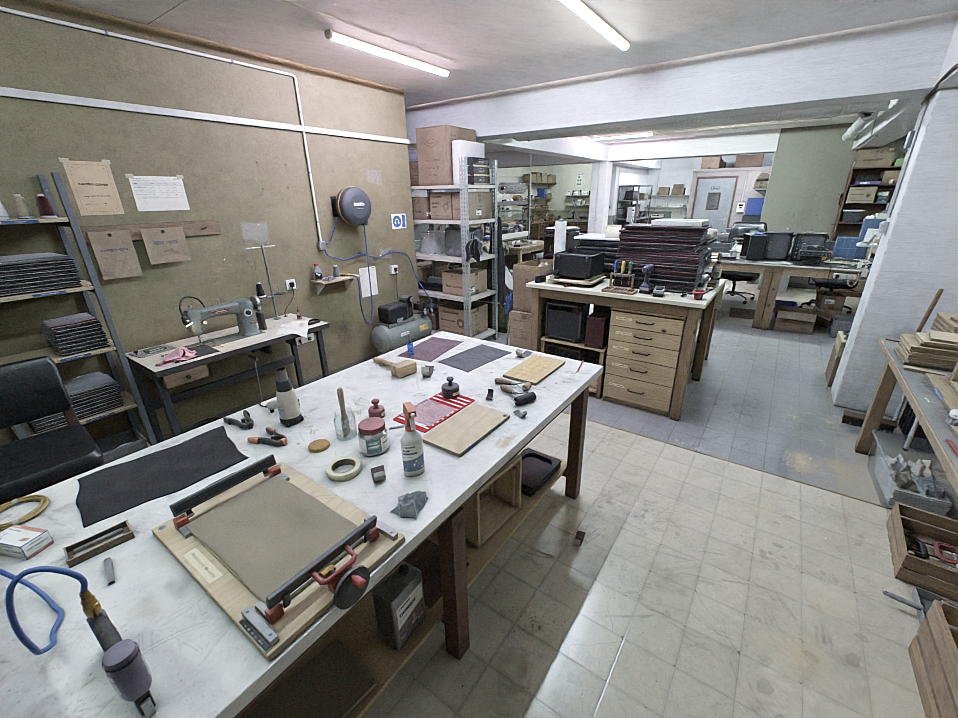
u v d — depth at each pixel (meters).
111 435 2.738
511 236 8.235
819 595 1.871
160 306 2.875
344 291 4.084
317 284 3.792
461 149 4.210
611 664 1.610
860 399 3.399
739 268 5.408
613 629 1.739
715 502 2.440
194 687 0.788
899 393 3.246
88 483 1.357
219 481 1.214
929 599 1.837
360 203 3.809
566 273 3.548
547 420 1.737
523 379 2.040
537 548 2.141
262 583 0.963
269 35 2.733
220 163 2.996
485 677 1.573
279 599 0.882
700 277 3.569
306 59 3.221
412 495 1.248
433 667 1.609
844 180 6.933
